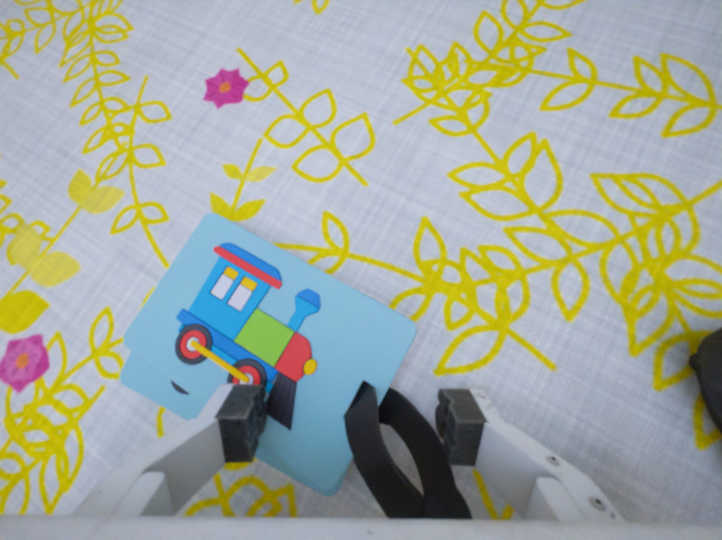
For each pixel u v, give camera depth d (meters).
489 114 0.132
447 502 0.090
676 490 0.095
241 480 0.111
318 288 0.111
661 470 0.096
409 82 0.141
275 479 0.109
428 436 0.099
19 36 0.182
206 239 0.121
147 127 0.154
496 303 0.114
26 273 0.142
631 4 0.137
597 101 0.128
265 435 0.102
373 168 0.133
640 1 0.136
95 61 0.169
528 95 0.132
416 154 0.132
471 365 0.110
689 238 0.111
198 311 0.113
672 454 0.097
